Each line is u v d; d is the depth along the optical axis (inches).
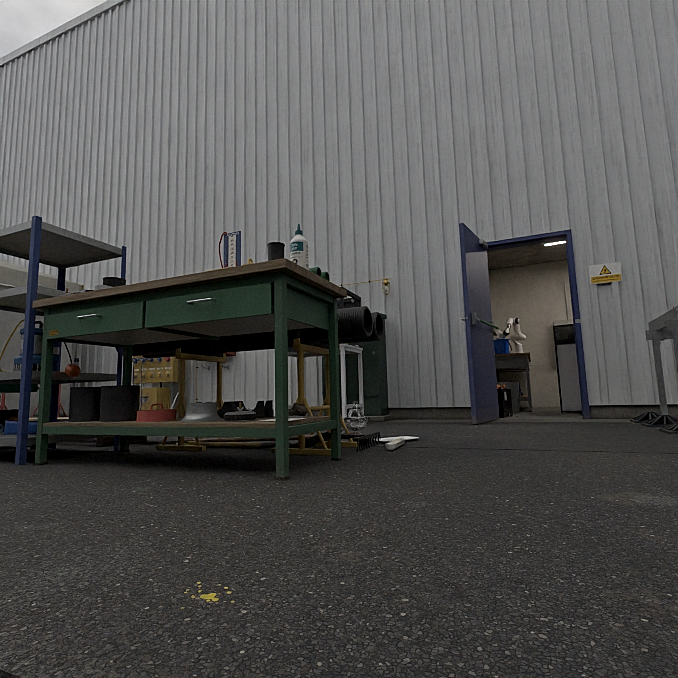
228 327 88.03
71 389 94.24
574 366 233.50
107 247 115.79
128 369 113.42
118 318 86.12
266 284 72.90
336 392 88.71
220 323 83.04
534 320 329.06
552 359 321.24
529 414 230.95
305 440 99.74
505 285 340.18
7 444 94.37
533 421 179.57
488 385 187.77
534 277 332.39
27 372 94.82
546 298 327.41
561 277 324.88
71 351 291.37
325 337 100.59
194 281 77.76
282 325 71.25
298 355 100.19
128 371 113.37
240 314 74.36
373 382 209.78
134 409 91.61
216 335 98.88
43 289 99.53
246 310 73.95
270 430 70.18
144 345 121.23
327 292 88.35
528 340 329.20
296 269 73.67
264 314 72.54
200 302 78.19
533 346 327.35
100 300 89.65
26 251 118.45
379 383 208.67
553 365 320.54
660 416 143.58
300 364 99.79
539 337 326.38
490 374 192.17
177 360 263.93
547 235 199.10
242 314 74.20
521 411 265.23
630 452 87.43
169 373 260.05
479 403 174.26
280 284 72.26
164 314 81.35
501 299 340.23
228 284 76.85
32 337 96.34
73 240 111.27
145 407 258.16
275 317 71.94
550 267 328.66
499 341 281.98
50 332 93.99
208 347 114.13
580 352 188.60
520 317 333.24
